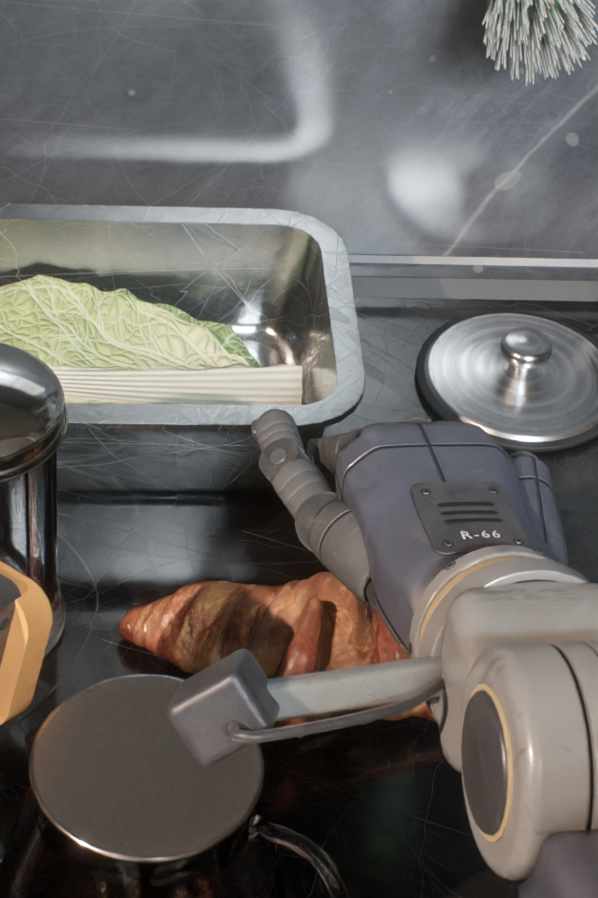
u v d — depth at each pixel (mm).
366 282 1113
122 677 741
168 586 946
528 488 734
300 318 1062
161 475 976
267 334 1078
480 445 738
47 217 1034
